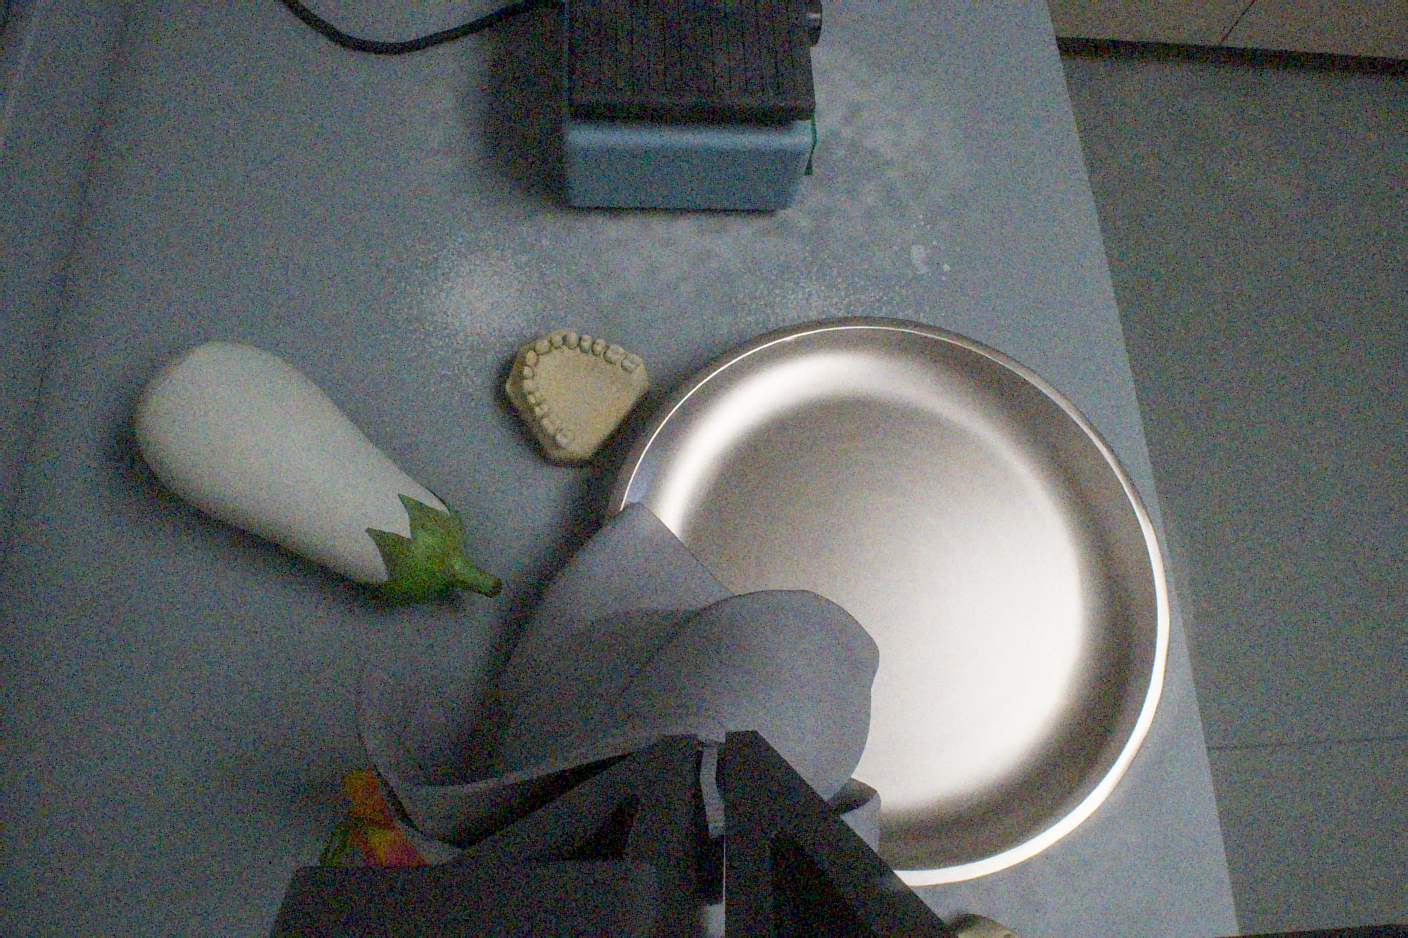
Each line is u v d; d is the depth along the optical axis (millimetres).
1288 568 1445
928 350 475
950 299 526
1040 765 415
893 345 475
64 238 493
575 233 525
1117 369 517
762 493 453
